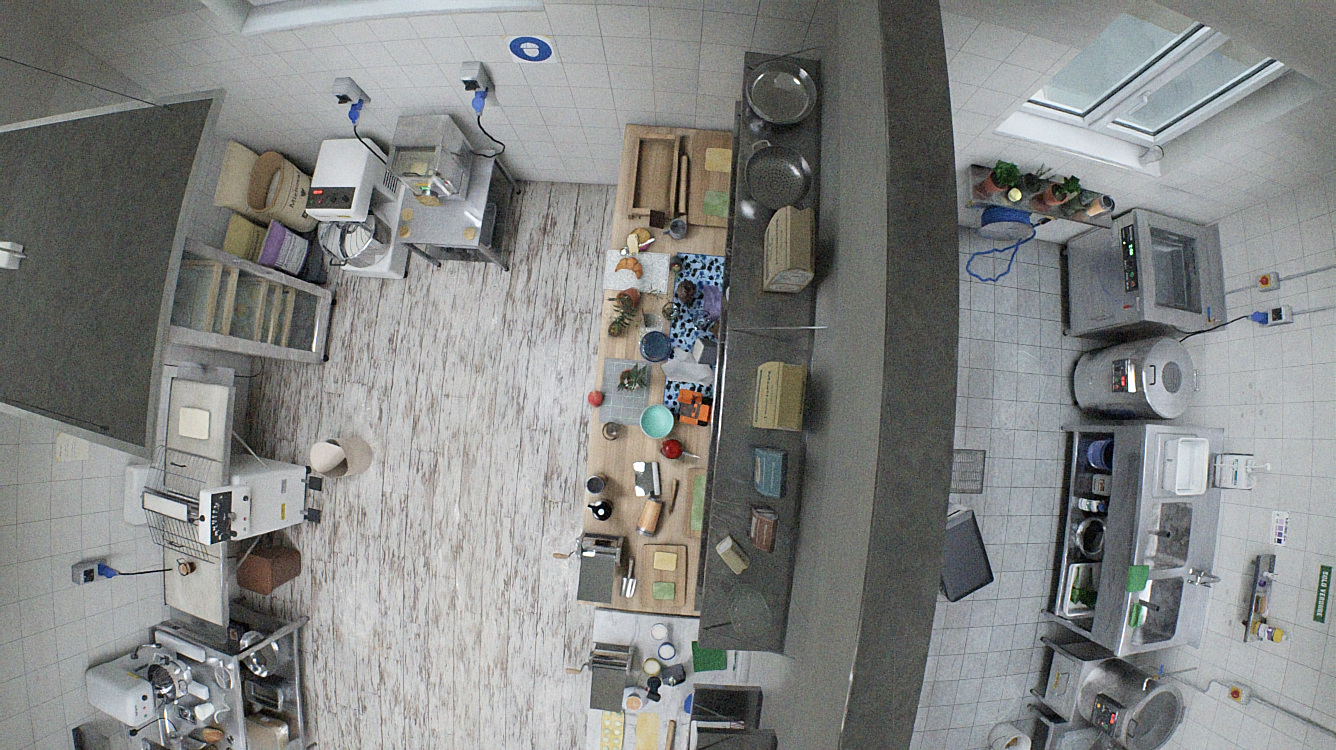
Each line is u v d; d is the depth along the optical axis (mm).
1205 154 2023
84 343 640
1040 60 1767
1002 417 3481
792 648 1556
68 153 676
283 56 2087
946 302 1099
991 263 3597
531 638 3313
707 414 2478
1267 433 2184
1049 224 3317
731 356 1789
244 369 3419
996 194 2715
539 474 3431
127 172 669
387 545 3368
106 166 671
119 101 2029
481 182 2992
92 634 1964
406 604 3326
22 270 653
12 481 1598
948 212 1121
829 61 1740
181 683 2188
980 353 3528
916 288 1102
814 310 1773
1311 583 1733
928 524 1050
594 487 2391
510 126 2864
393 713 3232
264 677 3048
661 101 2531
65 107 1711
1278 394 2133
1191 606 2488
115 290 649
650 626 2474
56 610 1762
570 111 2679
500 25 1977
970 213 3386
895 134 1140
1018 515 3408
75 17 1500
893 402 1077
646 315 2631
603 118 2737
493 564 3365
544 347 3517
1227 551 2335
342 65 2212
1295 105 1462
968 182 2948
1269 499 2105
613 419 2576
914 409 1075
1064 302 3572
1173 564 2594
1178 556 2597
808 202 1846
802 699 1359
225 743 2366
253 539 3353
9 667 1441
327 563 3346
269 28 1874
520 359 3508
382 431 3451
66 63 1652
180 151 672
